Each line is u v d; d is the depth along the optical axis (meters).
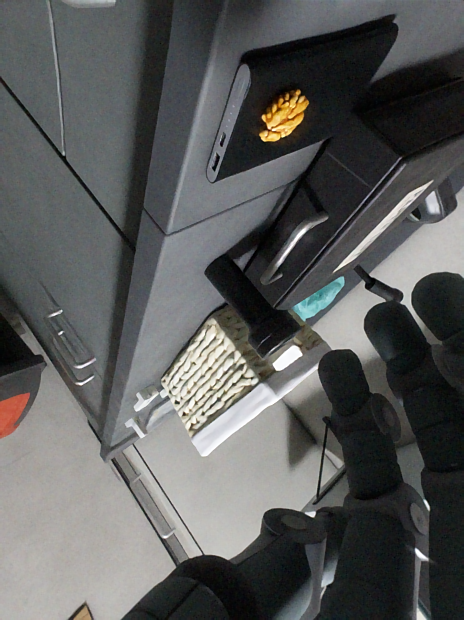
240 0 0.171
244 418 0.539
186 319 0.497
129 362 0.511
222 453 1.288
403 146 0.297
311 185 0.354
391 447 0.133
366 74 0.265
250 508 1.233
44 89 0.388
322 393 1.247
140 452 1.224
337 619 0.101
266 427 1.370
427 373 0.128
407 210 0.463
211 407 0.601
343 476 1.195
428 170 0.353
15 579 1.502
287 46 0.212
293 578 0.110
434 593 0.095
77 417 1.799
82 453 1.735
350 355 0.148
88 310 0.635
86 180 0.411
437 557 0.099
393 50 0.288
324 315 1.085
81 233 0.496
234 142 0.229
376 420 0.136
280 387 0.506
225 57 0.190
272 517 0.131
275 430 1.373
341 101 0.272
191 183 0.256
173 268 0.345
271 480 1.290
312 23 0.211
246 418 0.537
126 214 0.376
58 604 1.500
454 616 0.088
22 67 0.403
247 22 0.182
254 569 0.103
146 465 1.216
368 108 0.326
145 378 0.615
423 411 0.124
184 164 0.237
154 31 0.239
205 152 0.239
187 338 0.580
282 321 0.364
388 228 0.484
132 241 0.393
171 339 0.529
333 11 0.215
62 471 1.684
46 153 0.462
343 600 0.103
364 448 0.133
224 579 0.095
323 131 0.291
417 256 0.810
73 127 0.378
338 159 0.325
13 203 0.687
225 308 0.559
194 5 0.180
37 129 0.450
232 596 0.091
